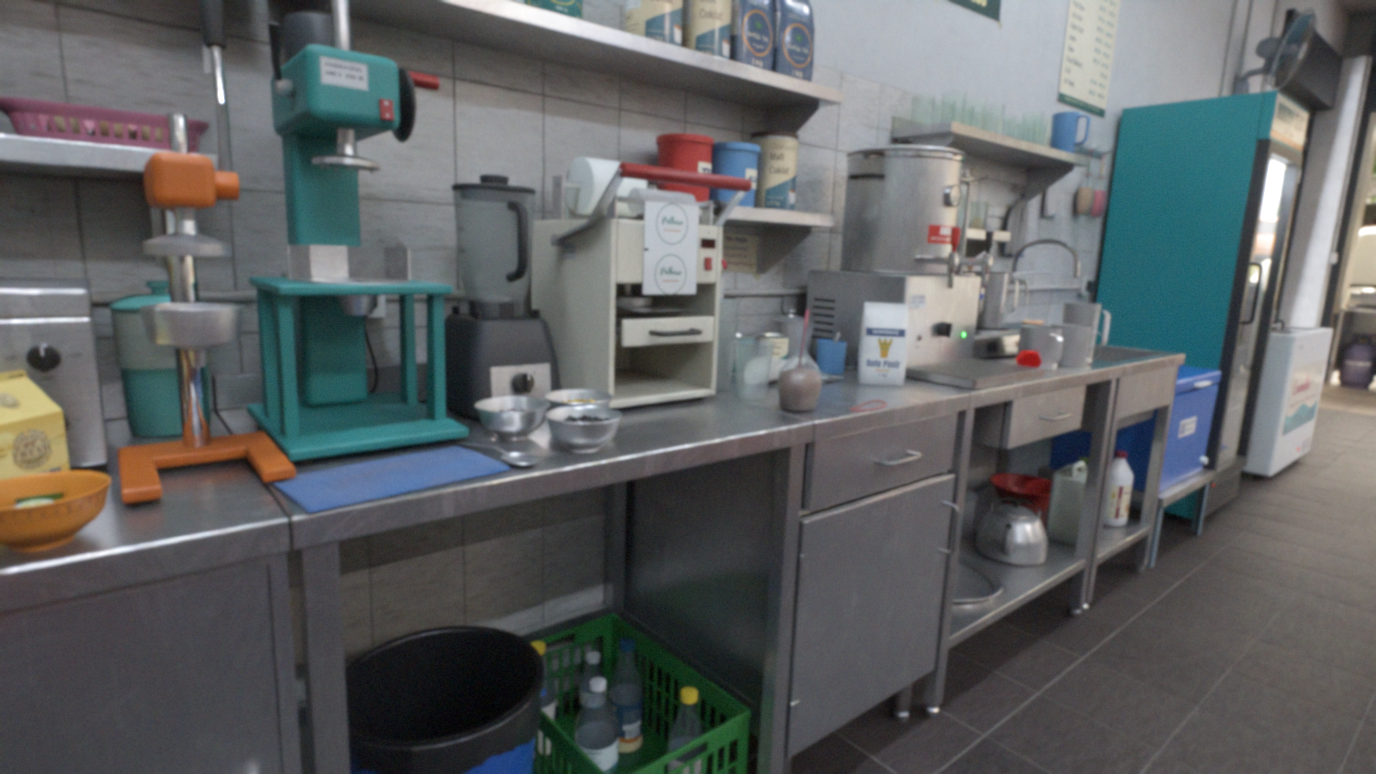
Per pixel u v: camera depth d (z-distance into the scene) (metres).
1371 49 5.904
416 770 1.050
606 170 1.460
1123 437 2.928
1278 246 3.447
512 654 1.337
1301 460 4.643
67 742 0.706
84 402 0.874
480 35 1.389
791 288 2.189
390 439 1.029
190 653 0.762
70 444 0.871
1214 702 1.992
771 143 1.829
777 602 1.390
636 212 1.334
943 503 1.722
